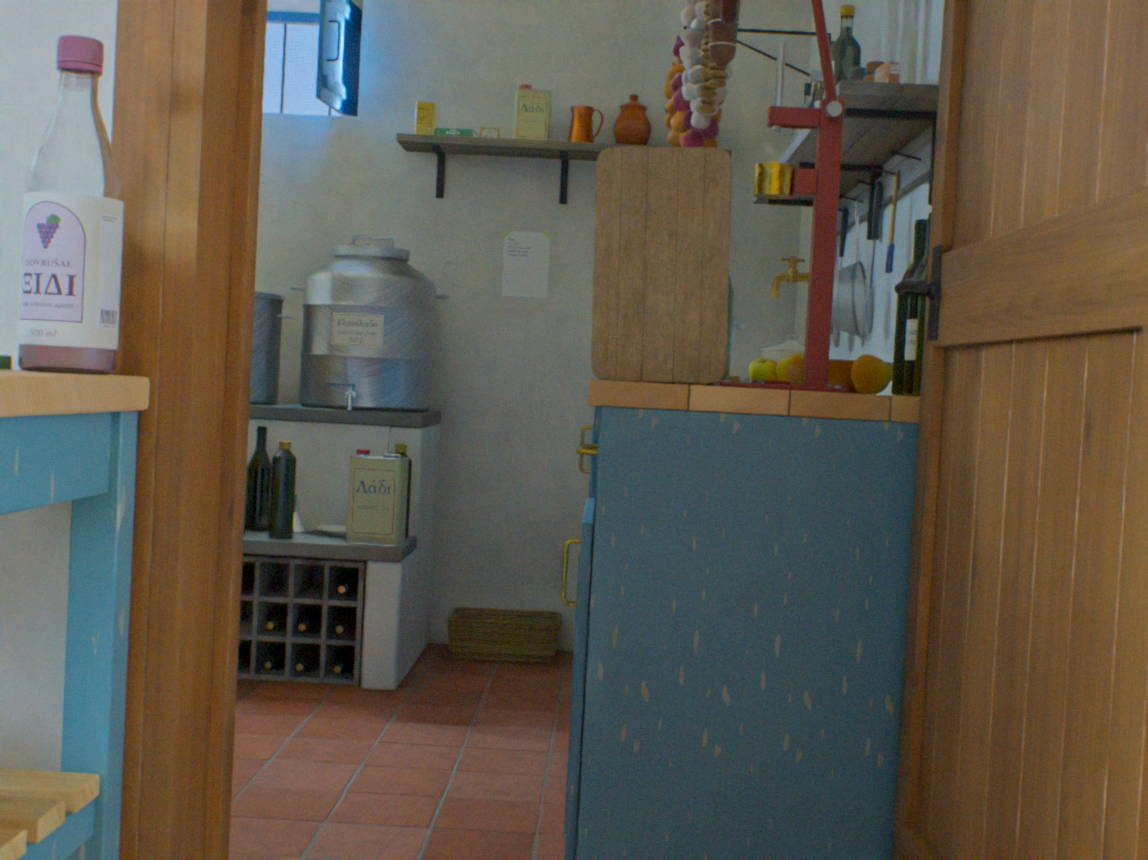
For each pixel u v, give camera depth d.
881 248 3.172
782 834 2.196
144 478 1.080
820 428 2.177
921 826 2.023
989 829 1.718
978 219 1.898
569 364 4.631
